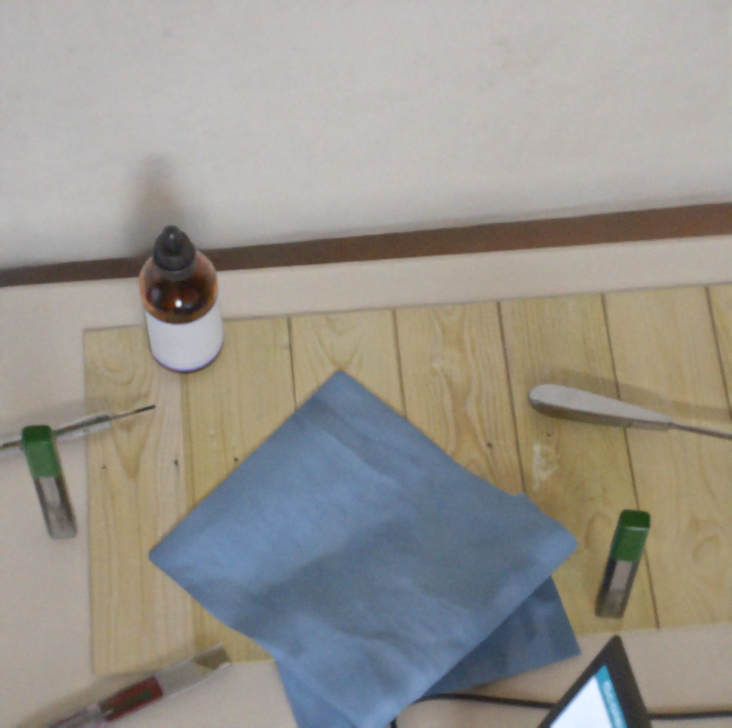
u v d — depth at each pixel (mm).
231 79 1210
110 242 1347
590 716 986
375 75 1224
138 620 1223
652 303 1328
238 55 1191
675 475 1270
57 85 1195
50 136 1238
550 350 1312
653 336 1317
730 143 1334
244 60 1196
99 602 1229
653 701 1203
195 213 1330
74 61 1178
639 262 1346
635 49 1233
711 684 1208
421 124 1274
